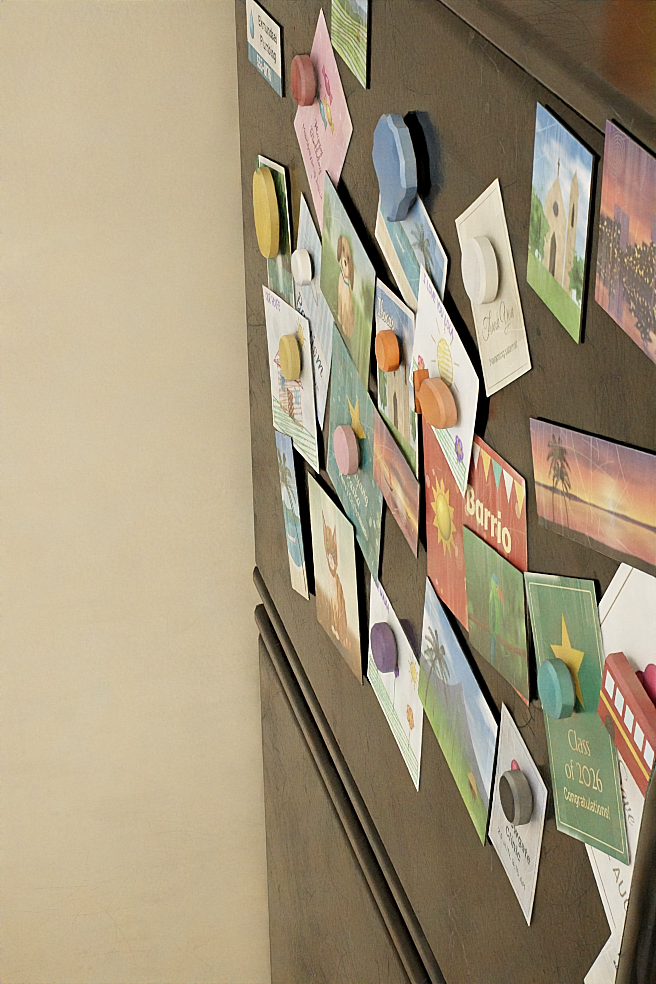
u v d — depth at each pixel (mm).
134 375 1285
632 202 553
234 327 1287
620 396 587
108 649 1381
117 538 1340
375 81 805
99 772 1430
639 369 570
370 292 847
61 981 1516
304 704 1159
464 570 775
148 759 1437
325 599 1030
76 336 1261
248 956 1555
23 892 1465
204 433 1319
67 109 1187
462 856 840
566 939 713
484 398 720
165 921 1515
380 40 789
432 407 749
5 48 1160
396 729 924
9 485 1299
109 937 1508
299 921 1257
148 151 1214
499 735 759
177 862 1490
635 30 622
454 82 702
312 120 919
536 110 624
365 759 1001
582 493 626
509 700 741
